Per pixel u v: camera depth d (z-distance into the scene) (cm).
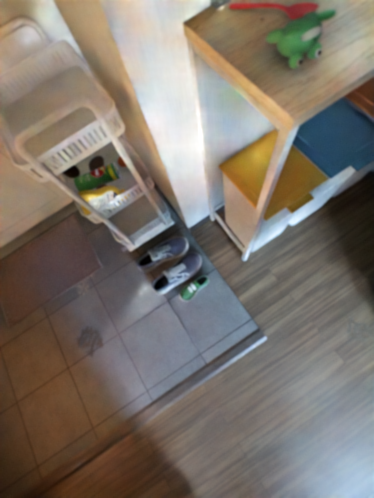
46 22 72.1
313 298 109.3
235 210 97.2
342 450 92.0
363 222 116.0
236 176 79.2
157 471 98.7
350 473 89.7
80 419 108.8
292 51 34.0
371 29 36.0
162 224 122.7
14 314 127.6
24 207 128.1
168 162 72.1
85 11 45.1
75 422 108.7
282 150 40.3
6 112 75.9
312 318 106.9
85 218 140.0
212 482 95.0
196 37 41.8
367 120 78.1
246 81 37.2
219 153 83.3
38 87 77.1
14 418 113.1
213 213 115.9
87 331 120.1
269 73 36.4
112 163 93.1
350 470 89.9
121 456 102.1
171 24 42.4
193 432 100.9
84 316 122.7
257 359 105.4
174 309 117.0
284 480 91.9
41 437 108.9
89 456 103.5
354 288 108.0
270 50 37.8
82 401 110.9
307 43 32.9
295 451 94.0
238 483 93.7
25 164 58.2
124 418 106.2
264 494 91.6
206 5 43.0
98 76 80.6
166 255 119.6
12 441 110.3
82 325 121.5
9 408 114.8
